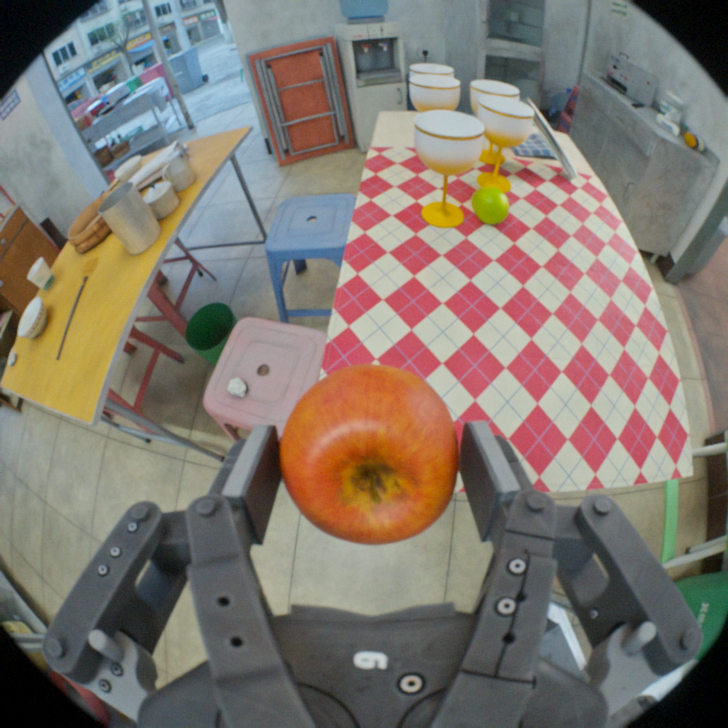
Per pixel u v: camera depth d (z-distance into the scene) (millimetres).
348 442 92
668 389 385
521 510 69
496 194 500
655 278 1329
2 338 1377
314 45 1309
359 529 94
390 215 582
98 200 723
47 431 1249
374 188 625
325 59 1386
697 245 1002
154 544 61
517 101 454
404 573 923
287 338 808
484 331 460
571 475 359
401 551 958
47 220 1604
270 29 1189
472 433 102
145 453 1167
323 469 92
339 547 980
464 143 386
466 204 584
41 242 1363
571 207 574
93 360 513
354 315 490
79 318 573
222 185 1946
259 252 1580
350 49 1231
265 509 93
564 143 714
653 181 921
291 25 1201
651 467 340
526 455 379
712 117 491
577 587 61
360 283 515
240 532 75
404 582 909
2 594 533
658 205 1018
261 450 96
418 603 871
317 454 92
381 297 500
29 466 1157
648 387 392
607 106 999
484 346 450
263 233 1266
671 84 664
